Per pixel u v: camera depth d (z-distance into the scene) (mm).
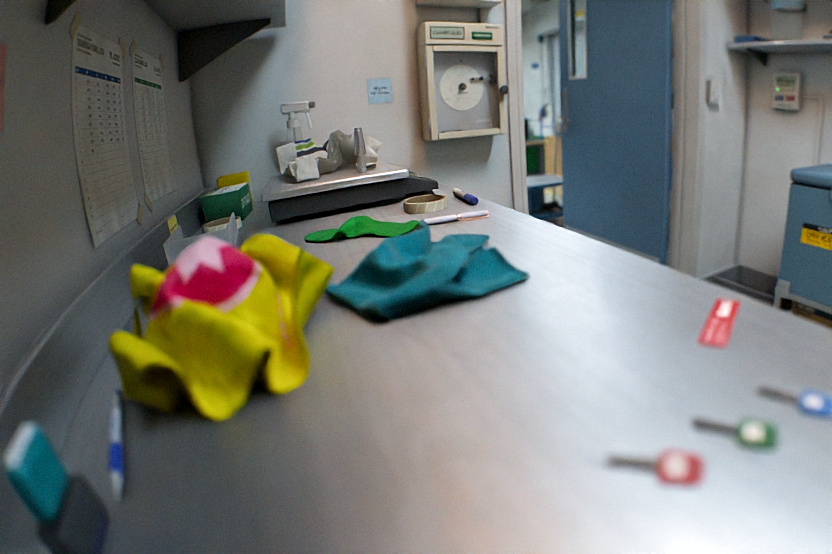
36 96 152
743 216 2513
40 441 74
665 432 228
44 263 182
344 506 169
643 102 2255
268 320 294
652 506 179
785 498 175
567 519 173
